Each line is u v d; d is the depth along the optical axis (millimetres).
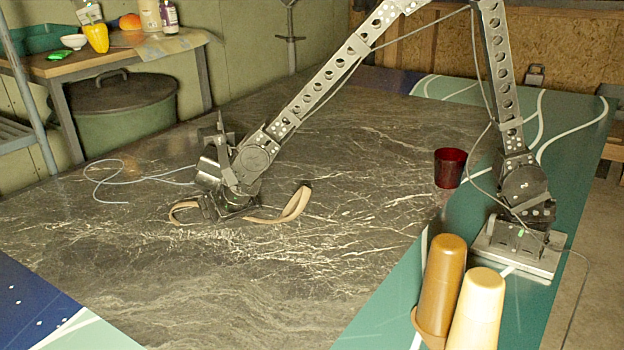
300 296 806
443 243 649
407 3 672
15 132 1350
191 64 2552
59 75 1494
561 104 1583
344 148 1335
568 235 936
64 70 1502
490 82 756
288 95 1775
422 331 712
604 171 2574
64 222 1043
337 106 1647
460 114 1535
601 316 1664
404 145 1338
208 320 765
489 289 568
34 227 1029
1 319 788
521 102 1615
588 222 2169
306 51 3402
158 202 1105
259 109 1649
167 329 751
